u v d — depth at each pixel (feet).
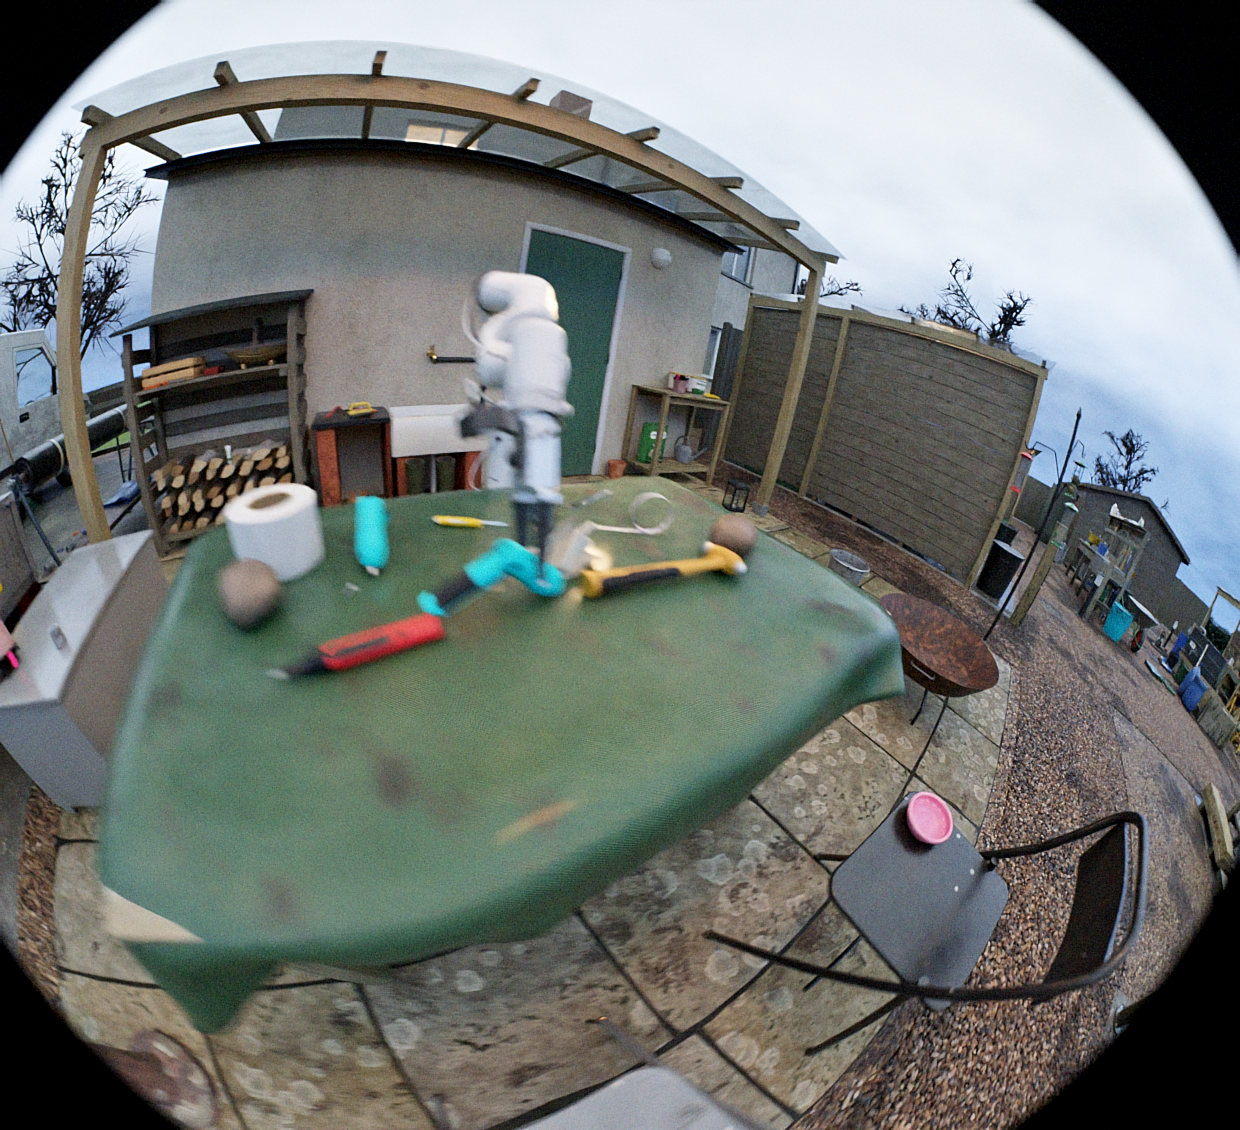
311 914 0.521
